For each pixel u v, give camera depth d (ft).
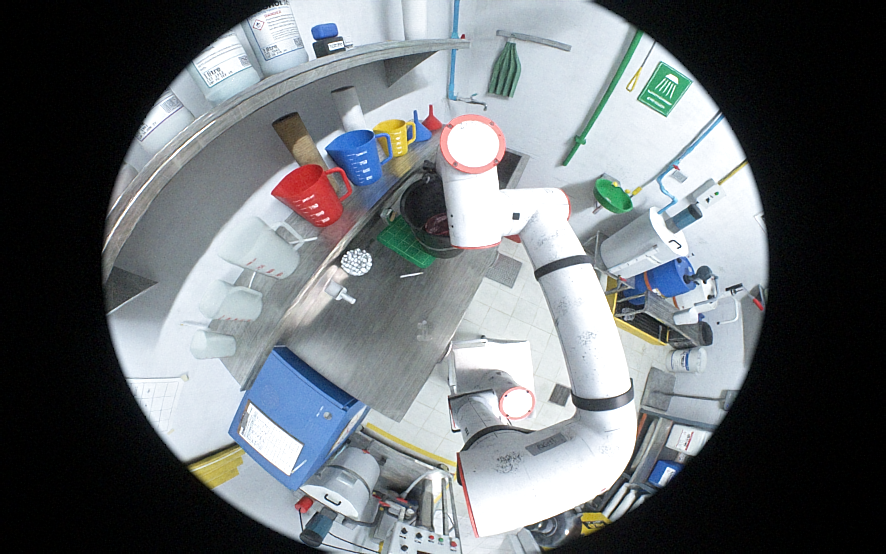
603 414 0.438
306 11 0.411
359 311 2.304
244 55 0.294
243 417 1.432
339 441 2.131
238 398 1.509
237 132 0.740
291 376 1.762
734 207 1.366
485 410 1.132
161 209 0.520
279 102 0.847
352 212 1.490
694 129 1.186
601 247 4.041
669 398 3.174
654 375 3.641
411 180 3.121
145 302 0.521
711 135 1.002
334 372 1.980
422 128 1.853
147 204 0.233
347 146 1.438
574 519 0.991
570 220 4.841
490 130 0.599
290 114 0.870
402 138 1.610
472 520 0.247
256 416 1.475
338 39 0.494
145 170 0.185
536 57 1.831
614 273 3.753
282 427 1.472
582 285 0.617
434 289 2.422
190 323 0.897
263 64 0.441
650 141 1.960
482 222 0.774
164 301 0.666
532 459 0.401
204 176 0.702
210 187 0.776
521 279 5.407
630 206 2.743
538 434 0.523
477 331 4.817
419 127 1.832
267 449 1.289
